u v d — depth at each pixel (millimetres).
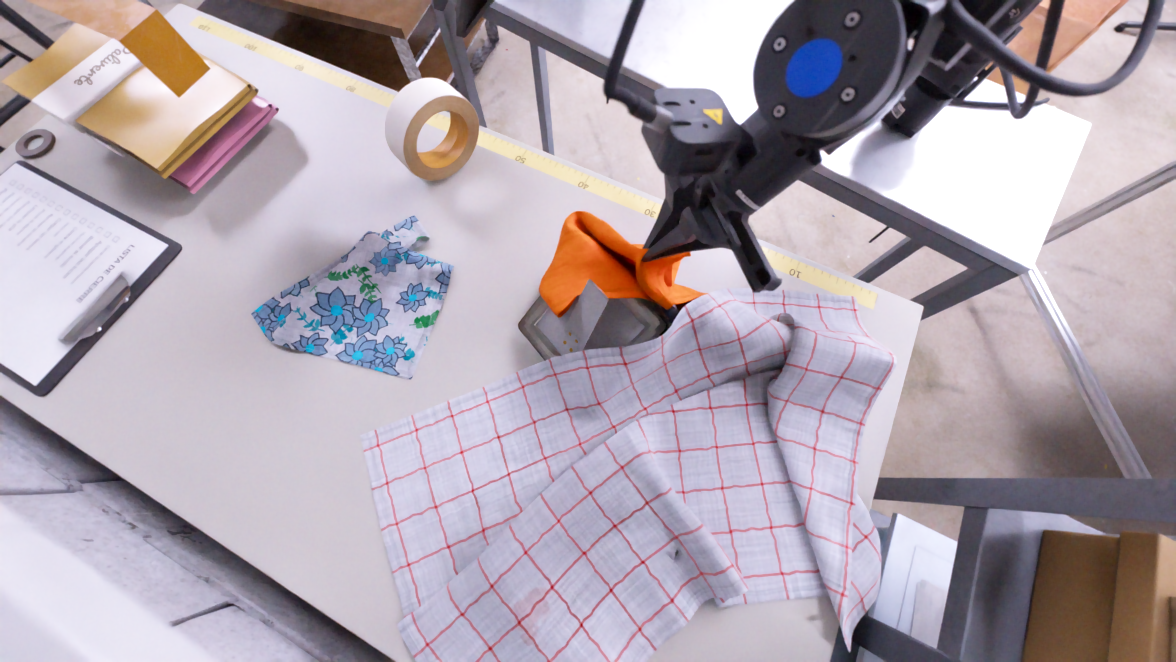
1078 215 1110
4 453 472
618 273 409
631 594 403
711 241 306
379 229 543
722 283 512
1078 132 600
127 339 497
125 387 478
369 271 511
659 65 653
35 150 587
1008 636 410
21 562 101
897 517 637
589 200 554
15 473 450
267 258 531
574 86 1796
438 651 389
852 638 420
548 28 685
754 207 298
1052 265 1489
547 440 451
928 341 1402
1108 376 1356
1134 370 1361
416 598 404
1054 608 398
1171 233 1526
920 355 1386
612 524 418
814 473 427
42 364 483
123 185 571
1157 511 316
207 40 662
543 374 460
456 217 548
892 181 576
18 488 434
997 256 542
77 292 513
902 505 1236
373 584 410
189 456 452
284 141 593
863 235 1539
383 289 510
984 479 464
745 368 462
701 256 525
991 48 190
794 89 201
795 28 193
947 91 522
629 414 460
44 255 531
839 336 442
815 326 484
